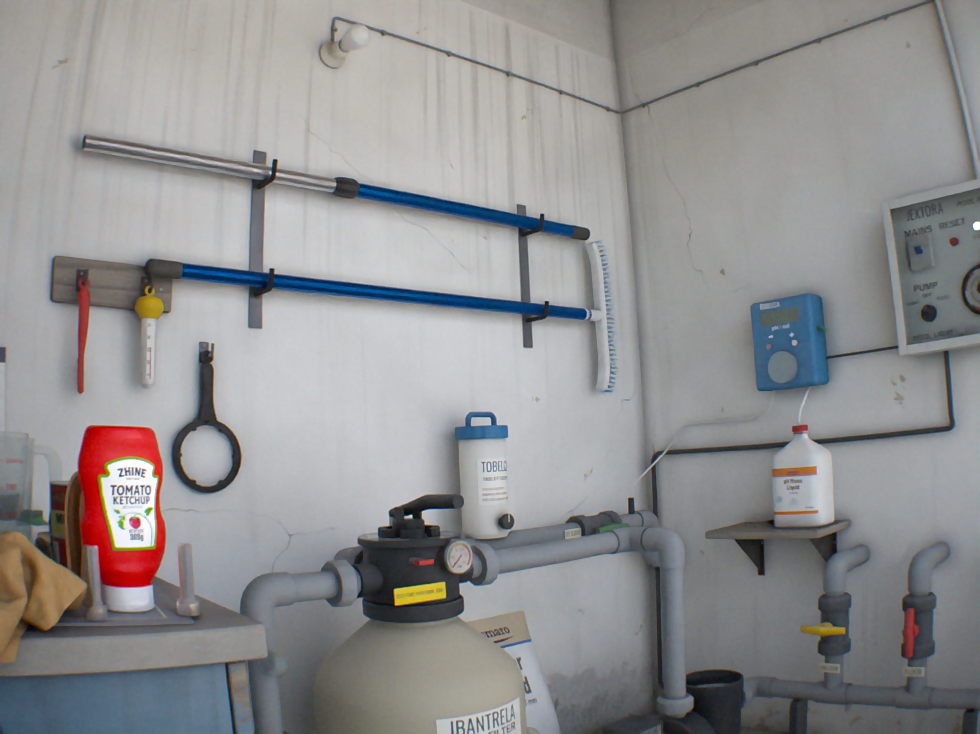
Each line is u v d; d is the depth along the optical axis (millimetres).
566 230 2372
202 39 1745
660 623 2381
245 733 567
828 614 1791
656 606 2396
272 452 1707
